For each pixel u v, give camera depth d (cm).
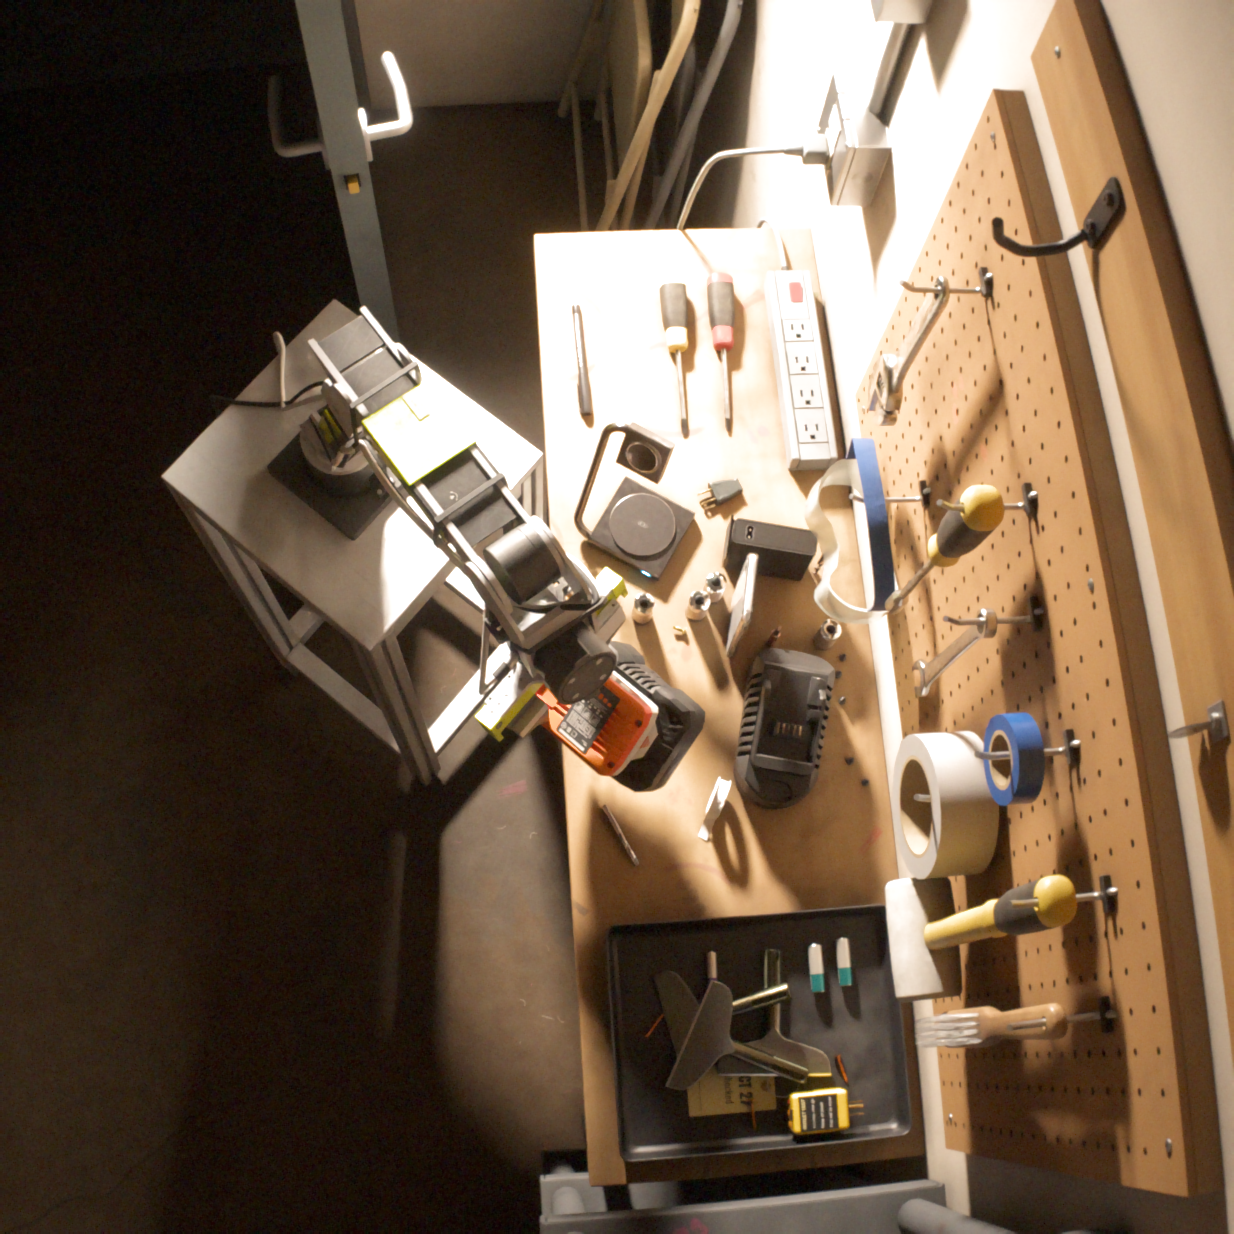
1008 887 100.4
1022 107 93.2
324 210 269.8
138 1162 209.6
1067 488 86.4
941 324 110.6
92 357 257.3
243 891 225.4
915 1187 121.9
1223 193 67.2
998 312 97.0
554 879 228.2
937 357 112.3
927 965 105.3
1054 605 89.7
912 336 105.8
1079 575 85.2
